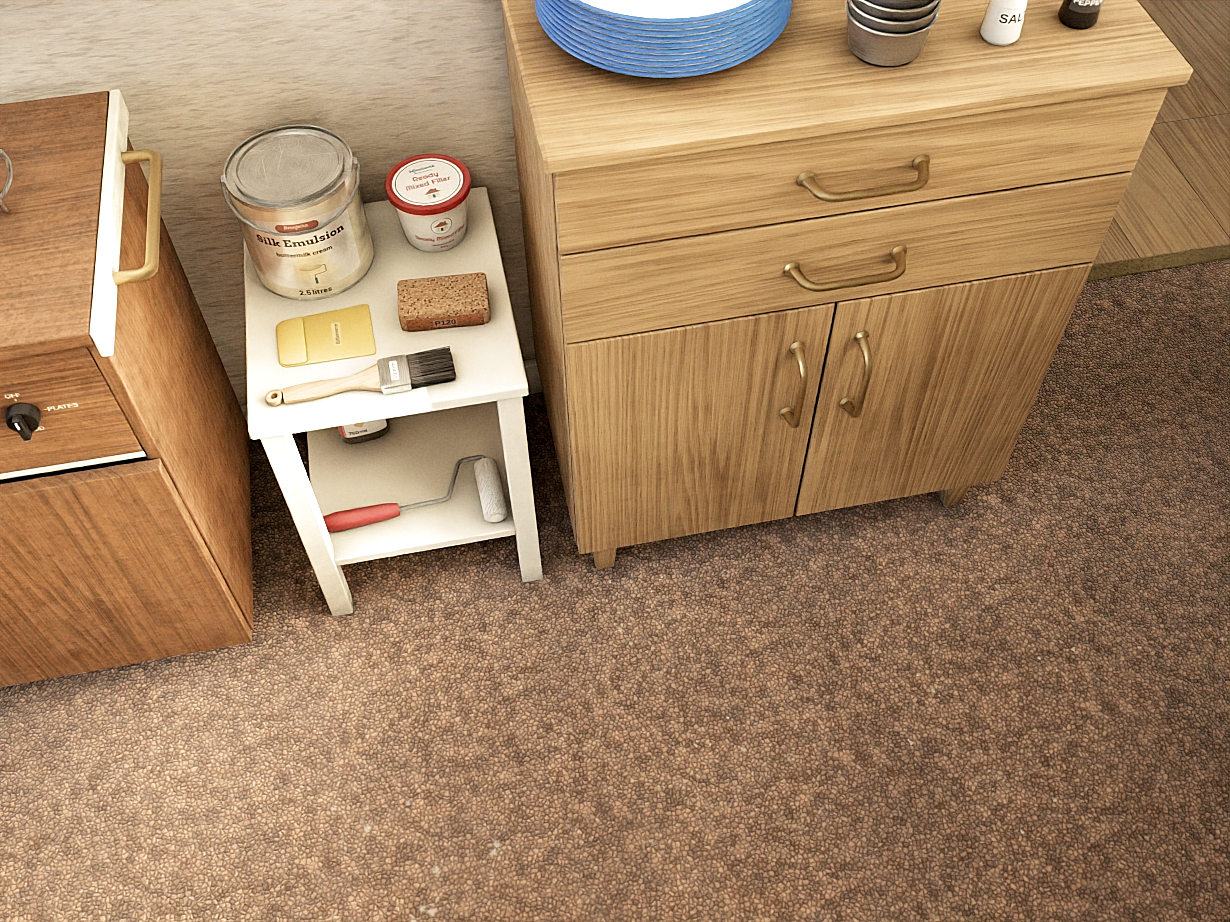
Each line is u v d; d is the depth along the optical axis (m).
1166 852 1.577
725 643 1.768
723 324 1.402
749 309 1.390
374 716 1.702
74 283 1.209
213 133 1.539
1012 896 1.545
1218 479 1.940
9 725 1.698
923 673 1.736
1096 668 1.739
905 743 1.671
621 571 1.843
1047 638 1.768
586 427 1.505
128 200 1.404
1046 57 1.232
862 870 1.566
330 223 1.463
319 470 1.783
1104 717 1.693
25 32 1.383
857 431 1.634
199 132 1.534
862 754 1.662
